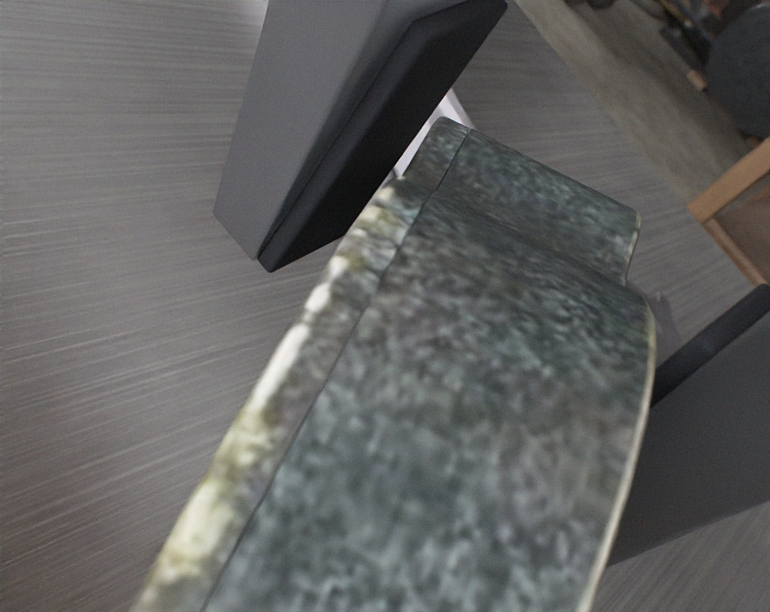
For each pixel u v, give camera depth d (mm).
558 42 4764
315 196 116
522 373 81
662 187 692
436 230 91
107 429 257
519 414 78
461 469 75
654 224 635
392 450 74
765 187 4908
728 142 5801
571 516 75
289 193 116
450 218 95
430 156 122
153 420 269
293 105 109
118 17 374
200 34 406
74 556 230
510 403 79
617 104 4795
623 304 95
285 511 71
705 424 93
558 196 124
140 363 278
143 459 259
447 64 110
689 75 6107
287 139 112
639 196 649
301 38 104
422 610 71
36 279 272
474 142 126
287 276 347
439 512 73
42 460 239
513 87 615
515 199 122
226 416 287
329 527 71
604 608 353
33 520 228
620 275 118
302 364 76
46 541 227
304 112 108
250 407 74
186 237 324
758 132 6033
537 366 82
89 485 243
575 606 72
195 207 336
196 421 278
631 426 81
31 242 278
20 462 235
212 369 295
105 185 313
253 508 71
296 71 107
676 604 385
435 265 86
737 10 7586
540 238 117
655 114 5134
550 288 91
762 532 471
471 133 127
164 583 70
